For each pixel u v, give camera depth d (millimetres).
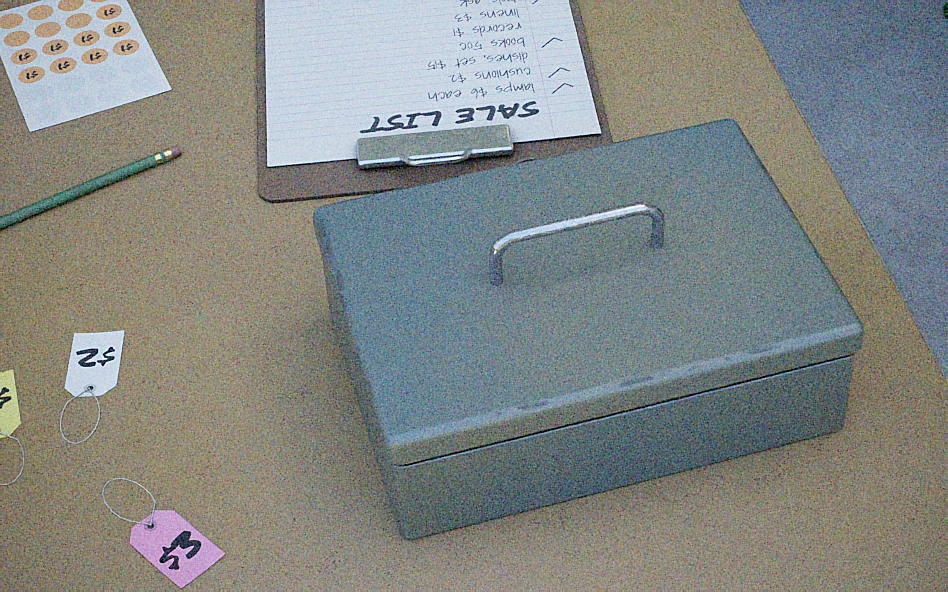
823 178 1088
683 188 961
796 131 1122
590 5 1230
